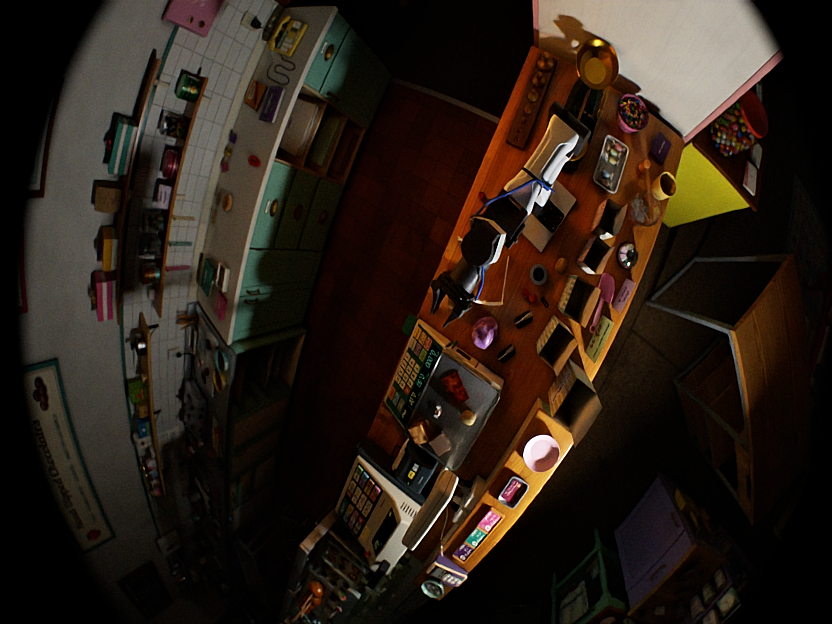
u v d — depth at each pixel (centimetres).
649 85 65.1
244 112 143.5
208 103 123.2
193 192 142.1
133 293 121.2
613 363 166.0
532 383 98.3
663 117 72.4
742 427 93.4
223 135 143.7
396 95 202.2
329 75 143.5
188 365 183.9
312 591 93.7
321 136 181.0
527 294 94.6
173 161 109.2
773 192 100.0
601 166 83.5
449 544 100.4
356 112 180.6
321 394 249.6
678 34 39.1
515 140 90.8
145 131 92.9
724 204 78.3
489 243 50.1
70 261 69.7
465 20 177.4
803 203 81.0
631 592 106.6
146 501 159.1
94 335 96.2
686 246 140.9
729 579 57.5
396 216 210.2
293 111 157.8
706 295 136.9
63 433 69.5
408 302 212.4
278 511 301.6
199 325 171.2
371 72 172.3
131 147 80.5
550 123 50.0
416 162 201.5
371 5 153.0
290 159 168.0
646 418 158.4
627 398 163.3
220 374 163.9
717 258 109.4
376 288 220.5
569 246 90.4
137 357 135.0
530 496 87.9
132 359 130.8
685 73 48.0
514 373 100.3
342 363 237.8
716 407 102.2
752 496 56.4
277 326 207.0
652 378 156.0
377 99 191.8
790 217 92.2
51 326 60.8
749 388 60.0
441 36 185.3
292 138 159.0
